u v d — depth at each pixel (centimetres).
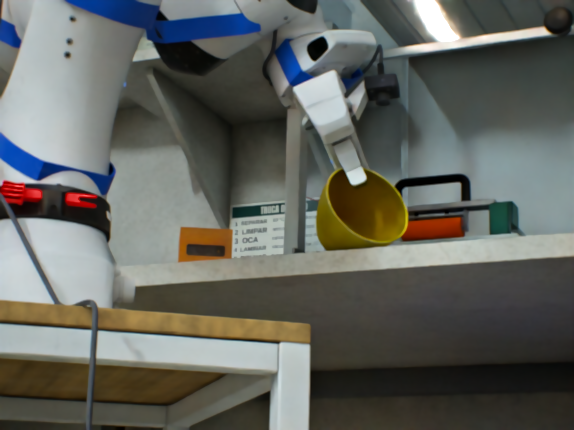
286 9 139.7
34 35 115.2
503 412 196.6
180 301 153.7
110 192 235.6
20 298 102.6
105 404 135.7
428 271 135.0
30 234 107.7
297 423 96.6
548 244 128.2
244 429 213.0
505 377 192.6
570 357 185.8
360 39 141.5
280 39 145.2
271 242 219.3
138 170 234.4
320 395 203.7
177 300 153.2
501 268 132.8
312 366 200.6
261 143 225.6
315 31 145.4
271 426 97.8
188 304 155.4
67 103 115.3
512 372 192.3
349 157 137.8
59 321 93.5
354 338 175.3
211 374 115.4
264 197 222.6
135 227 231.6
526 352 182.6
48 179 113.5
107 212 116.4
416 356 188.6
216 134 222.0
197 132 215.3
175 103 208.9
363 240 135.7
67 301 103.4
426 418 201.2
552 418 193.5
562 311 153.6
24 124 114.8
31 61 115.3
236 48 142.6
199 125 216.2
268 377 100.7
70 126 115.1
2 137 115.2
